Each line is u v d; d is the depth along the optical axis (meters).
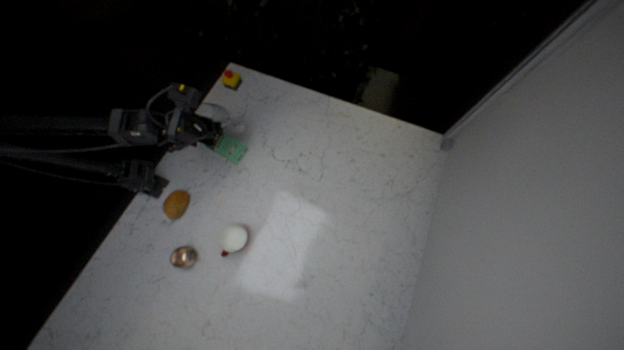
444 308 0.614
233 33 1.898
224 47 2.106
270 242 0.874
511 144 0.603
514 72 0.656
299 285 0.823
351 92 1.963
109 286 0.822
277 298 0.809
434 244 0.804
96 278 0.831
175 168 0.980
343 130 1.044
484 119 0.797
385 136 1.034
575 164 0.408
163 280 0.829
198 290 0.817
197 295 0.812
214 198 0.934
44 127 0.496
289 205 0.924
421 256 0.858
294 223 0.899
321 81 2.003
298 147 1.014
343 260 0.852
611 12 0.457
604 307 0.295
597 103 0.412
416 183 0.957
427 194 0.940
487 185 0.636
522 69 0.617
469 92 2.086
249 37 1.868
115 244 0.872
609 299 0.294
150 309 0.797
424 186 0.952
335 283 0.825
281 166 0.983
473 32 1.639
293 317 0.788
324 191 0.944
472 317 0.506
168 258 0.855
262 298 0.809
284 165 0.985
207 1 1.705
